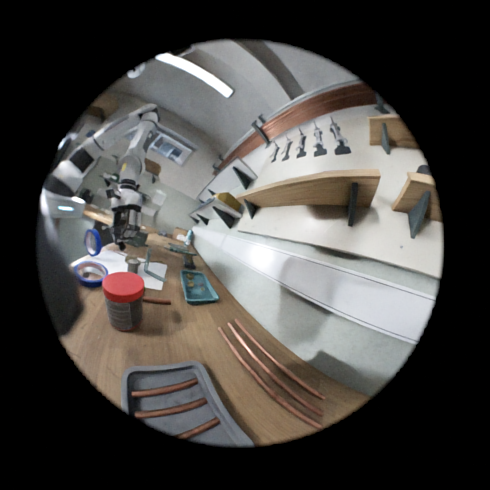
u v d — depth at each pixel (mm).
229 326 209
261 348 155
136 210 208
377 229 95
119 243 178
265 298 288
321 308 164
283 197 267
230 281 447
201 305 259
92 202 434
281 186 224
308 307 188
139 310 105
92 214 309
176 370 62
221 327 193
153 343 87
